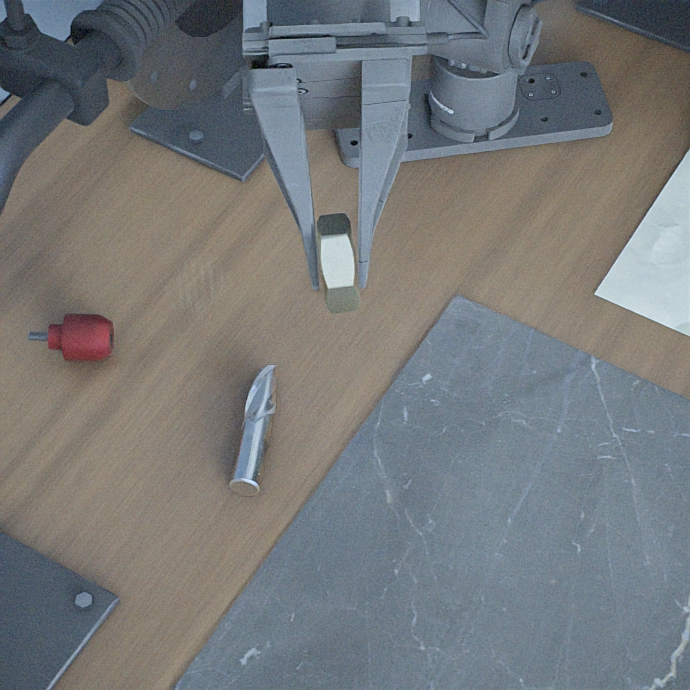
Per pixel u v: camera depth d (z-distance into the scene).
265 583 1.042
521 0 1.158
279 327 1.162
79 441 1.106
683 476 1.088
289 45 0.750
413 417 1.116
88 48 0.875
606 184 1.241
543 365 1.141
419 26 0.757
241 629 1.023
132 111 1.285
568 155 1.258
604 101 1.276
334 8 0.775
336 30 0.750
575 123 1.262
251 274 1.190
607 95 1.295
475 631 1.022
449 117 1.244
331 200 1.231
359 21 0.759
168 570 1.049
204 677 1.004
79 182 1.242
